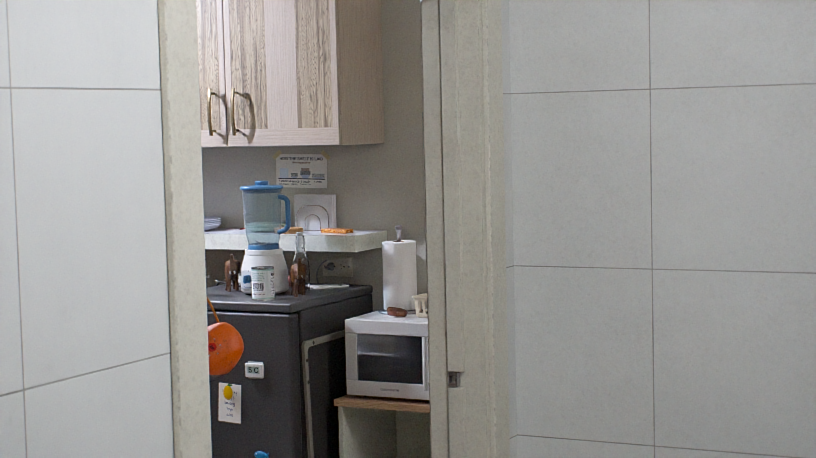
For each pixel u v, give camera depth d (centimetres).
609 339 254.7
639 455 253.9
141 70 165.7
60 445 154.3
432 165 252.2
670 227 248.3
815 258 238.0
